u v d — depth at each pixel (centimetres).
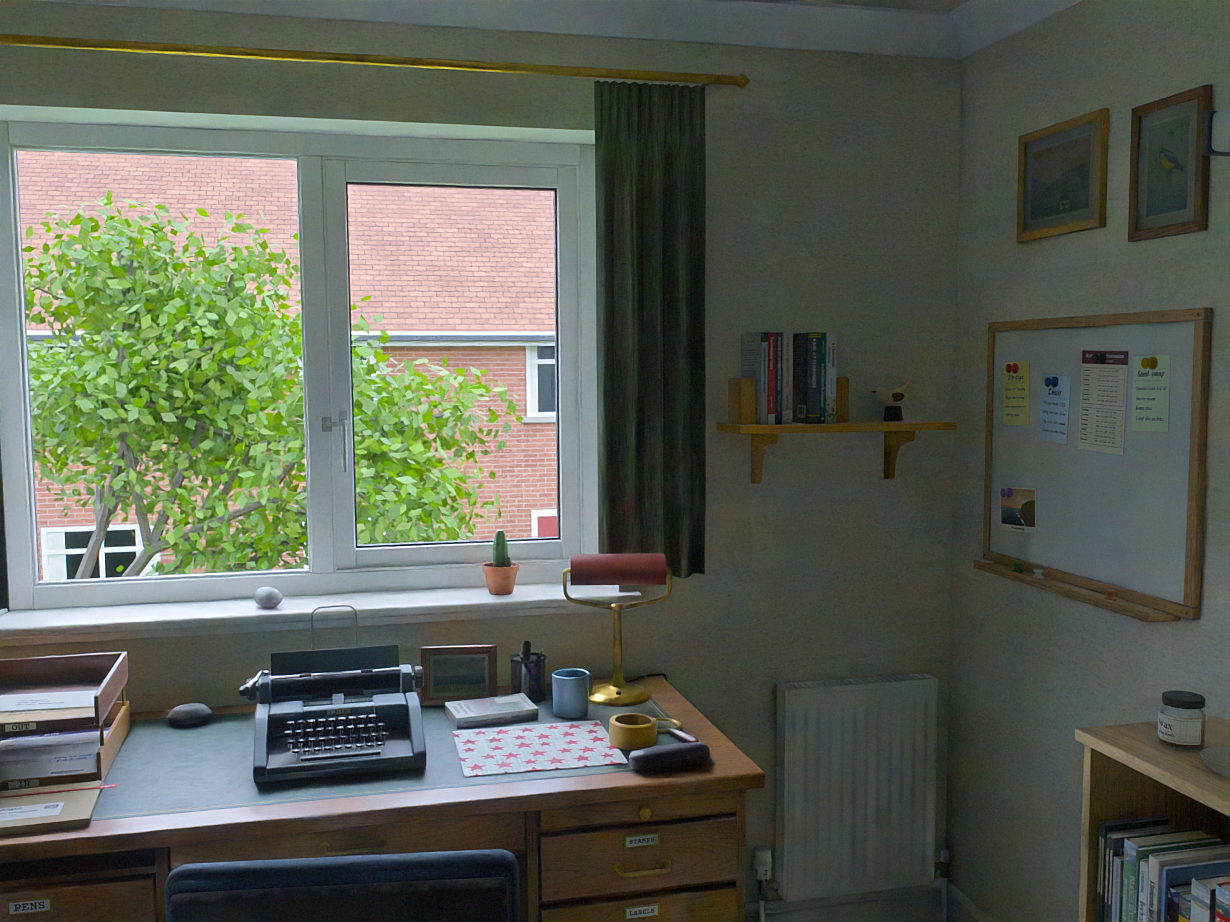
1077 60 247.0
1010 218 273.0
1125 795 203.8
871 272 291.1
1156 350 223.8
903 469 298.0
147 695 258.2
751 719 293.9
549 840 208.5
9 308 259.6
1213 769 179.6
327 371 277.5
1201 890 177.5
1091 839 202.8
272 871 140.4
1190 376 215.1
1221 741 195.8
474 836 207.1
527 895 210.5
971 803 297.3
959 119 293.2
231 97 251.6
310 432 277.7
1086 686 250.0
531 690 267.7
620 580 252.6
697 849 215.6
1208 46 210.3
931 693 295.7
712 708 291.1
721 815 221.7
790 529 291.9
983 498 287.7
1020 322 266.7
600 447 267.7
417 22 258.6
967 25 280.9
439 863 142.4
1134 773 203.8
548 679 280.1
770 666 293.9
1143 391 227.5
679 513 273.0
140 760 223.7
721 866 217.1
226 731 241.3
